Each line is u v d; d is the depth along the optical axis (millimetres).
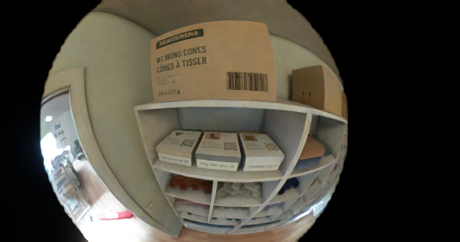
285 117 308
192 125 738
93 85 203
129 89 385
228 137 506
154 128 465
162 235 796
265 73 203
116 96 320
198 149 421
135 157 439
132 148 423
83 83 153
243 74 229
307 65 287
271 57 177
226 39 202
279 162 297
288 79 421
